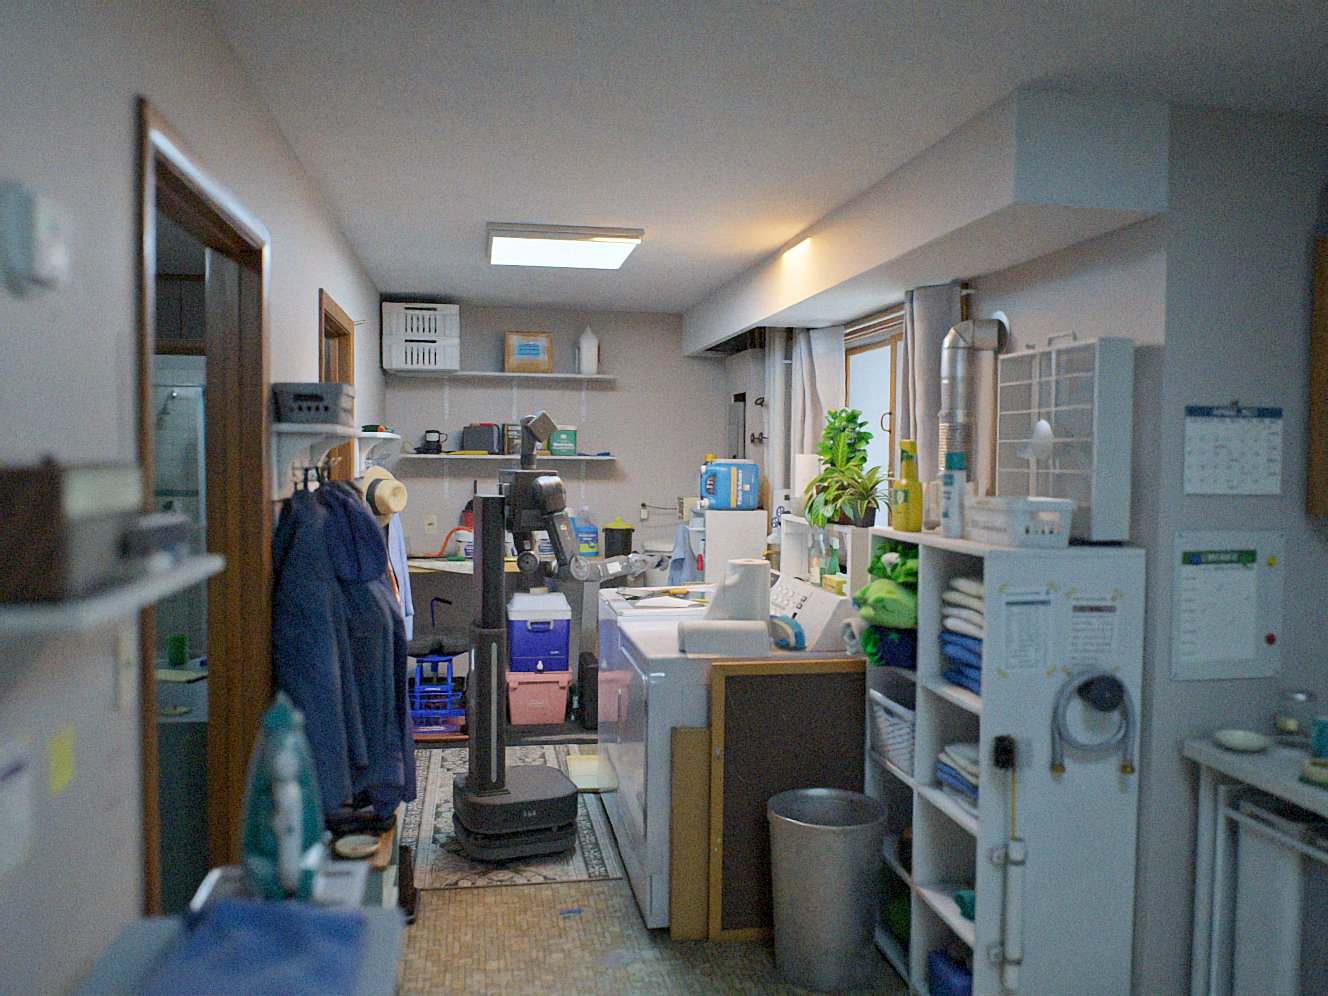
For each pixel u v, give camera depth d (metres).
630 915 3.526
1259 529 2.656
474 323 6.334
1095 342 2.651
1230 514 2.640
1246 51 2.232
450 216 3.924
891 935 3.306
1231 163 2.601
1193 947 2.603
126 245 1.599
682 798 3.327
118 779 1.571
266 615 2.639
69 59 1.362
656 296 5.864
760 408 6.022
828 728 3.374
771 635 3.632
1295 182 2.635
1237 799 2.589
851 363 5.013
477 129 2.862
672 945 3.311
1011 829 2.556
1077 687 2.573
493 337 6.357
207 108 2.072
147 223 1.649
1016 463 3.160
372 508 4.661
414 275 5.243
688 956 3.239
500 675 3.981
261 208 2.607
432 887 3.714
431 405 6.310
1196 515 2.623
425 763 5.212
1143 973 2.651
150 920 1.442
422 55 2.327
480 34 2.207
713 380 6.601
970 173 2.724
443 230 4.173
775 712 3.341
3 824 1.180
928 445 3.646
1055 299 3.082
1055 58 2.297
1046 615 2.606
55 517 0.991
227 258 2.562
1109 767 2.654
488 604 3.966
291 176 3.025
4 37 1.171
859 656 3.230
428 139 2.957
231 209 2.231
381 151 3.078
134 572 1.199
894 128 2.811
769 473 5.757
